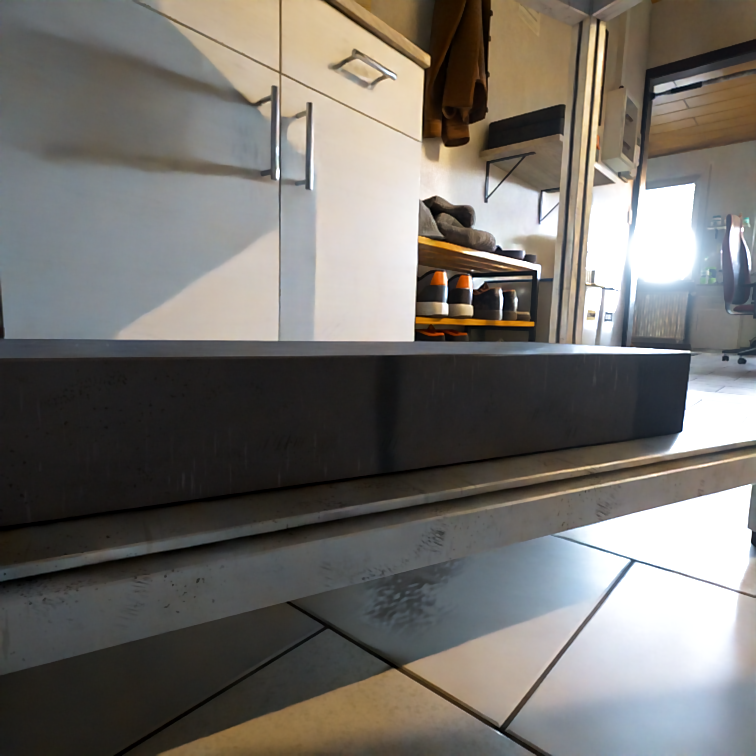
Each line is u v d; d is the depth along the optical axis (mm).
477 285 2063
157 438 329
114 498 321
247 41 780
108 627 263
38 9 578
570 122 878
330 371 383
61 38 597
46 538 286
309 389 376
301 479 382
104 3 628
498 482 410
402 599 504
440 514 366
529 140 1838
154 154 690
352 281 1007
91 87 625
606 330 2238
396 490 382
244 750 324
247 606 298
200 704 363
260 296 844
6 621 241
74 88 612
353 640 440
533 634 453
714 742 342
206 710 356
